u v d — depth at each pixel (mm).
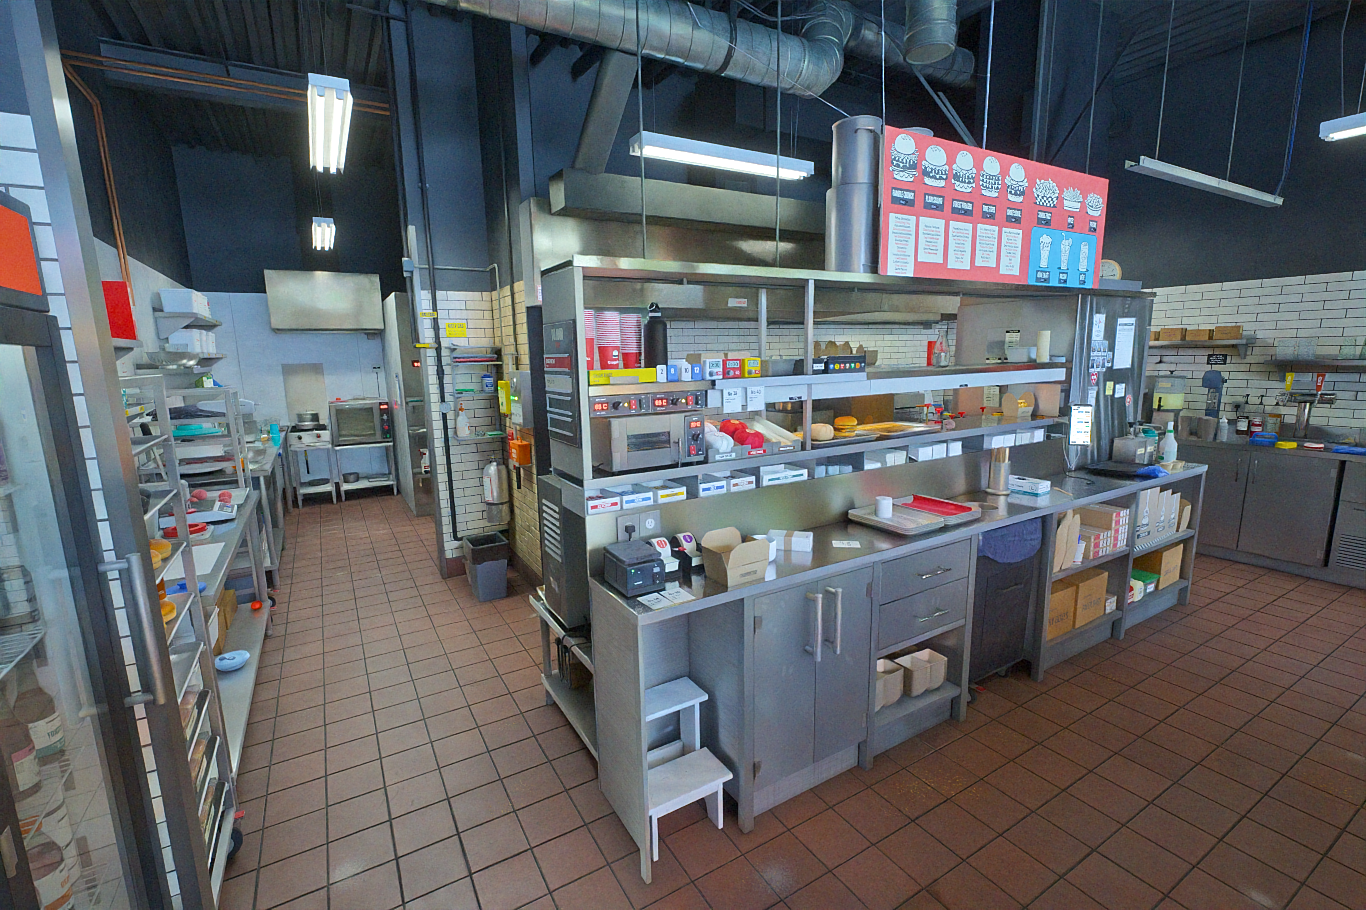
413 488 6314
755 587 1959
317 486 7053
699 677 2264
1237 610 3749
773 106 4325
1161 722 2670
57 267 1178
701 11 2856
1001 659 2893
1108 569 3424
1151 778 2324
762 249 4304
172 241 5811
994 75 4066
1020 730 2630
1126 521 3294
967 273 2873
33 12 1114
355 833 2145
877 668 2583
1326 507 4080
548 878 1939
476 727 2739
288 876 1968
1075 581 3182
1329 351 4468
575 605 2432
